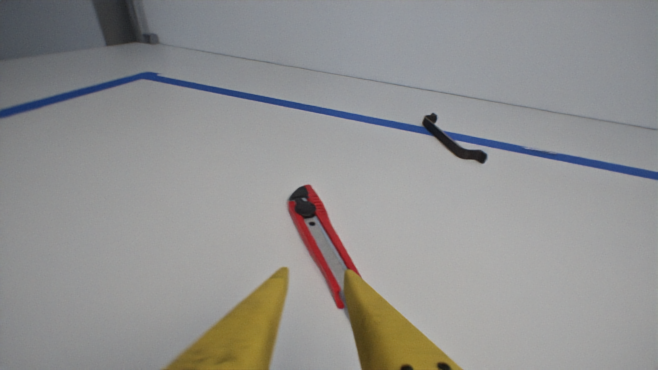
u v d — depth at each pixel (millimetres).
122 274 204
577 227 298
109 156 328
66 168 302
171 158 337
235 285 205
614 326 206
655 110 586
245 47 784
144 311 183
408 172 360
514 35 591
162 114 438
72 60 633
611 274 247
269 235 249
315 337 180
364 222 274
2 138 339
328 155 378
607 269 252
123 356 161
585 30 554
